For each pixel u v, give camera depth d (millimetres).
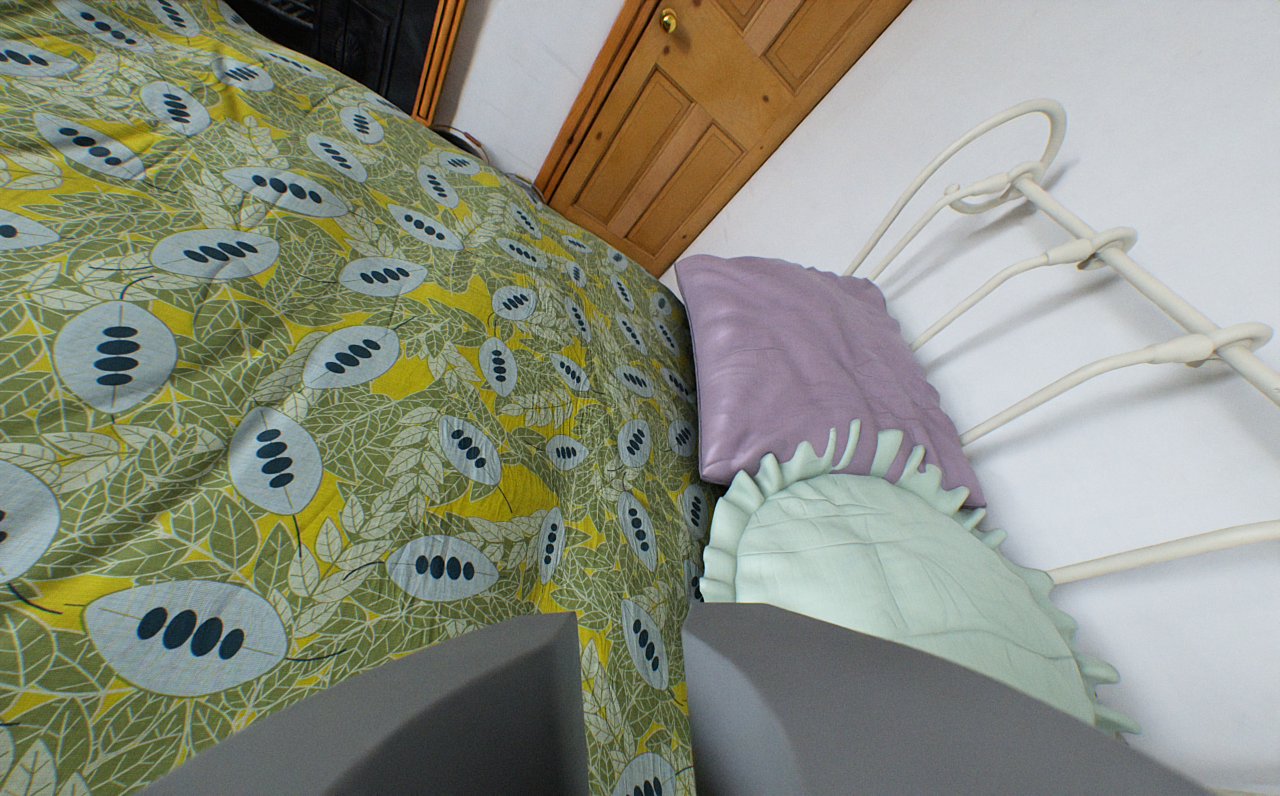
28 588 198
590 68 1435
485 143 1628
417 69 1425
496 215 586
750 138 1608
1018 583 459
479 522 336
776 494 521
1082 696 392
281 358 315
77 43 361
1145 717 502
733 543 479
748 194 1699
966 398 782
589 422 477
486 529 337
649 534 448
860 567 423
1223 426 529
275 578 249
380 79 1467
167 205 324
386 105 597
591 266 691
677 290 1922
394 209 470
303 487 280
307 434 299
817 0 1296
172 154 349
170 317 284
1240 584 481
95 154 312
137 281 283
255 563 247
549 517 391
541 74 1449
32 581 200
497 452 379
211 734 207
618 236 1946
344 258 395
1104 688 534
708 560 455
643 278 804
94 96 342
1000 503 686
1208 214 606
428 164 564
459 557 313
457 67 1435
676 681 387
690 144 1627
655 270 2095
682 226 1907
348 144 488
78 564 210
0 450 216
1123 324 640
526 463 396
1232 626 476
